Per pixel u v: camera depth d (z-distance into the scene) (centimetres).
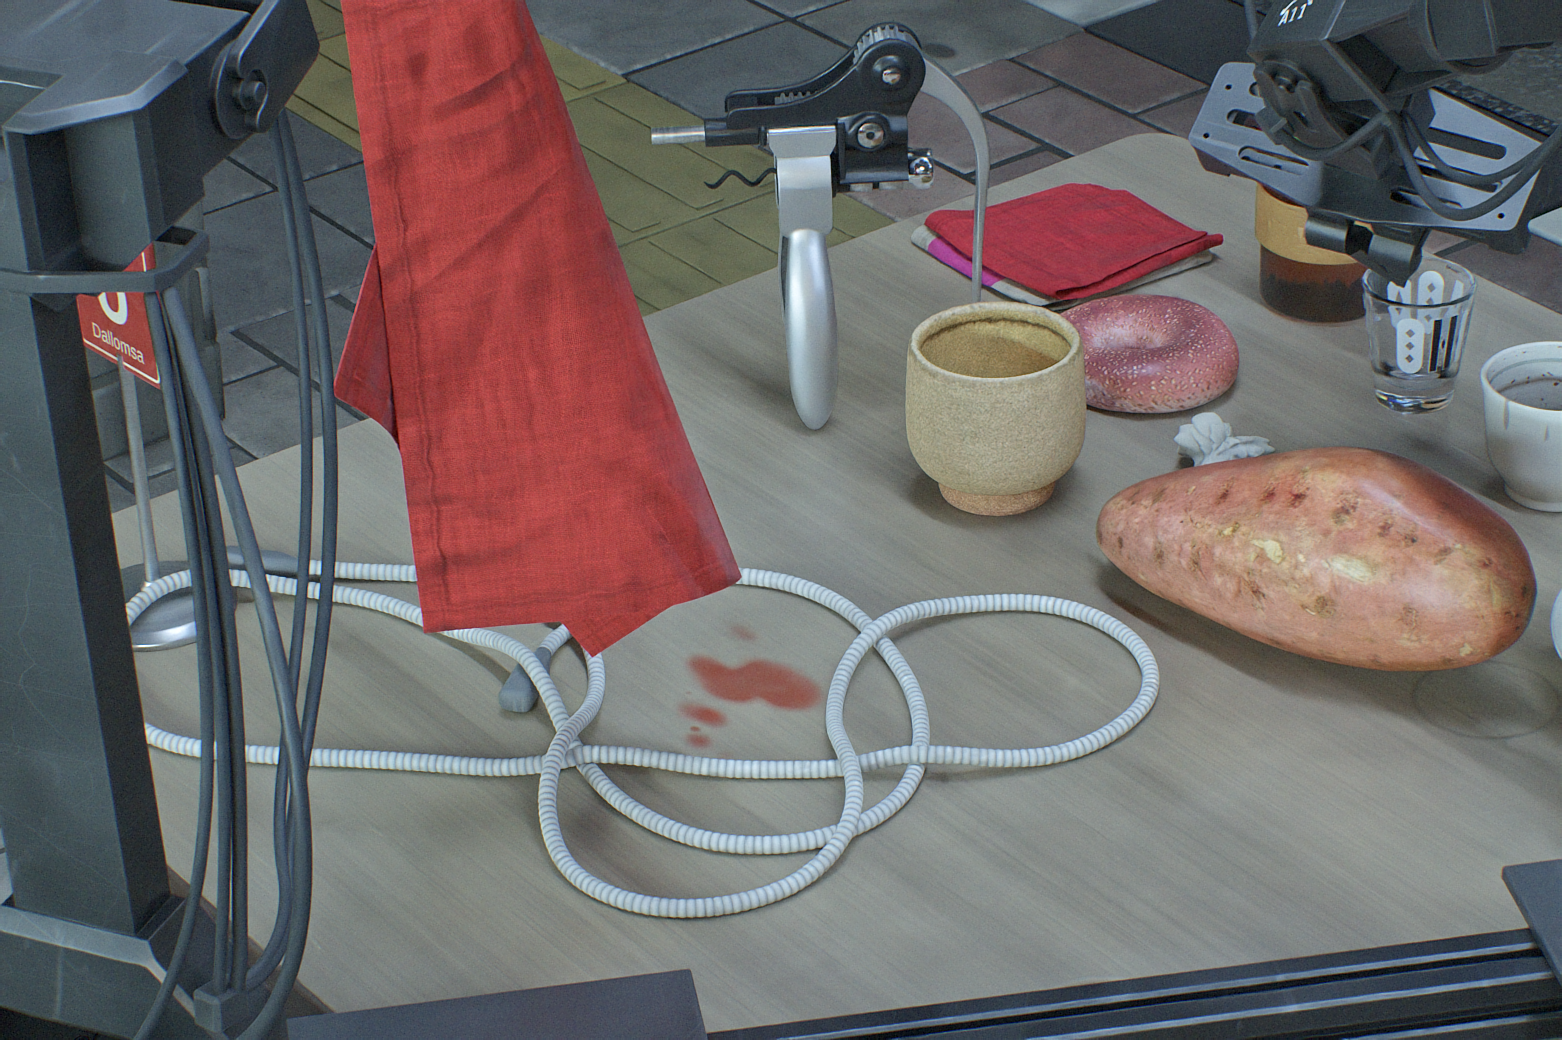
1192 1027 141.3
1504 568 160.1
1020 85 401.0
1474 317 192.9
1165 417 185.4
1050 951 150.1
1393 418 184.5
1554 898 145.7
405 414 146.2
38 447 105.9
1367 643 162.0
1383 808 157.5
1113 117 393.8
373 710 166.1
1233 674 166.2
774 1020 147.1
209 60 104.8
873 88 179.8
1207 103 173.2
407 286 143.8
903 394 188.2
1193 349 185.3
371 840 158.0
